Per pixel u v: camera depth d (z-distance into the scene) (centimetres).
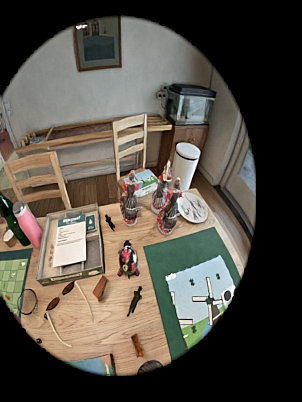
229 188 183.6
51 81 138.1
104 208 76.3
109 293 48.9
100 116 173.0
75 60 131.5
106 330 41.2
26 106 146.1
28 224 52.4
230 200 175.9
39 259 51.6
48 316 40.6
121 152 127.1
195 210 71.8
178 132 166.9
